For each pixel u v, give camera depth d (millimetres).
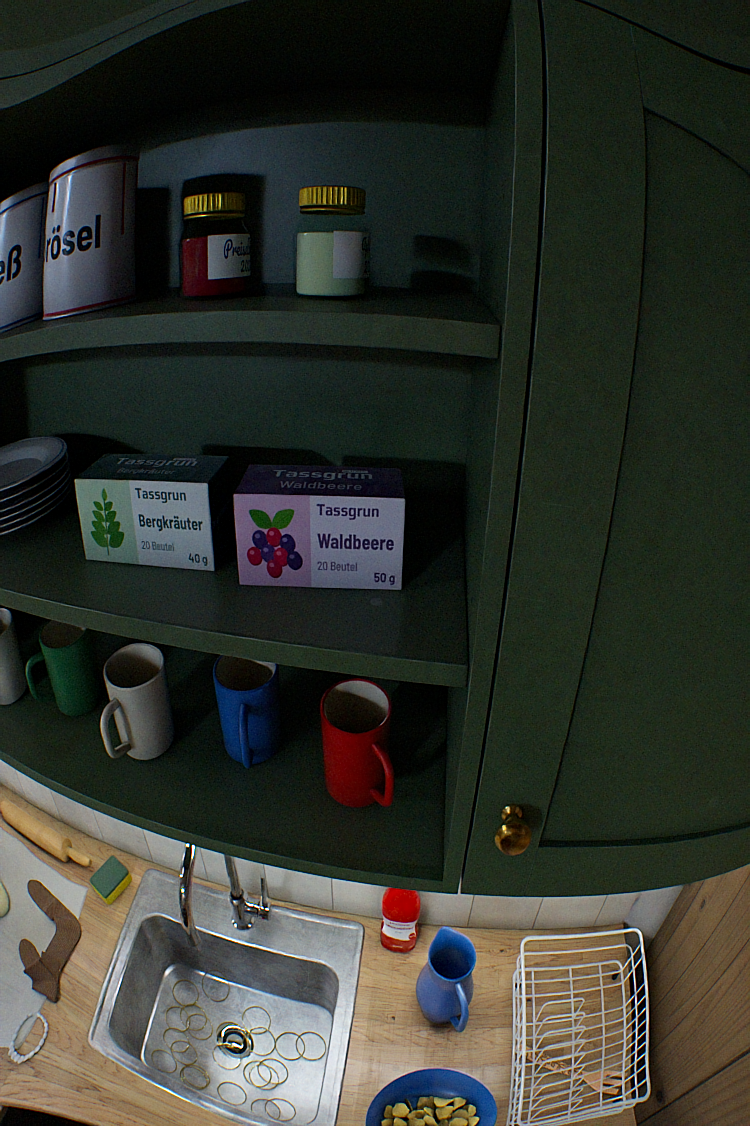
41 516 555
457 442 653
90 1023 662
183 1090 617
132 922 941
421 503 675
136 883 1028
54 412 694
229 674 632
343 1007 870
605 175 276
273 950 960
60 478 584
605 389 324
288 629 448
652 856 470
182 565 515
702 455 337
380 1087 727
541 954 966
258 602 478
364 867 512
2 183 467
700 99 233
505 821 434
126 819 534
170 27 254
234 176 564
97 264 403
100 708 654
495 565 375
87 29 243
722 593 371
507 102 308
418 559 558
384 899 936
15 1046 583
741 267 284
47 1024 615
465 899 991
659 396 328
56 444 630
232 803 563
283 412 663
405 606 486
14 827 1012
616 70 245
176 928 985
